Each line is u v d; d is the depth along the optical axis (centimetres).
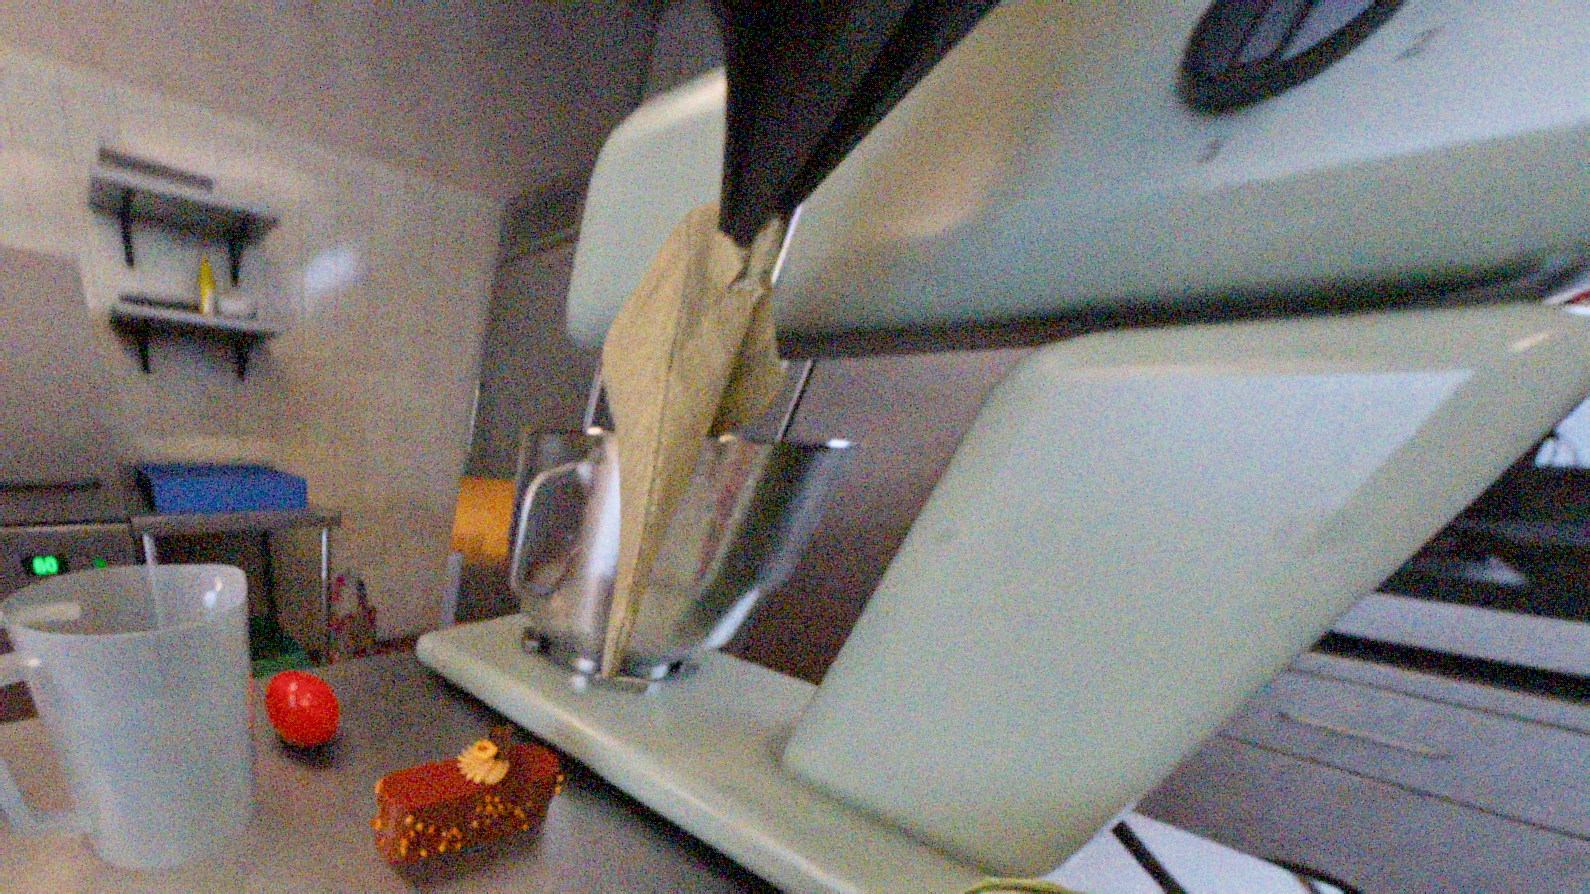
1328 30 13.9
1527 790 77.7
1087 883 30.8
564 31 194.1
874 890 24.2
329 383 212.7
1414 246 14.8
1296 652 18.0
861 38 12.8
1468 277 14.9
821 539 137.7
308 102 168.7
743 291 19.0
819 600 140.8
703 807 30.0
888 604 25.8
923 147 21.1
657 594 34.3
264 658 213.1
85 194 154.1
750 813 28.6
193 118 157.6
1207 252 17.1
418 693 48.7
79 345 118.3
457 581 84.0
